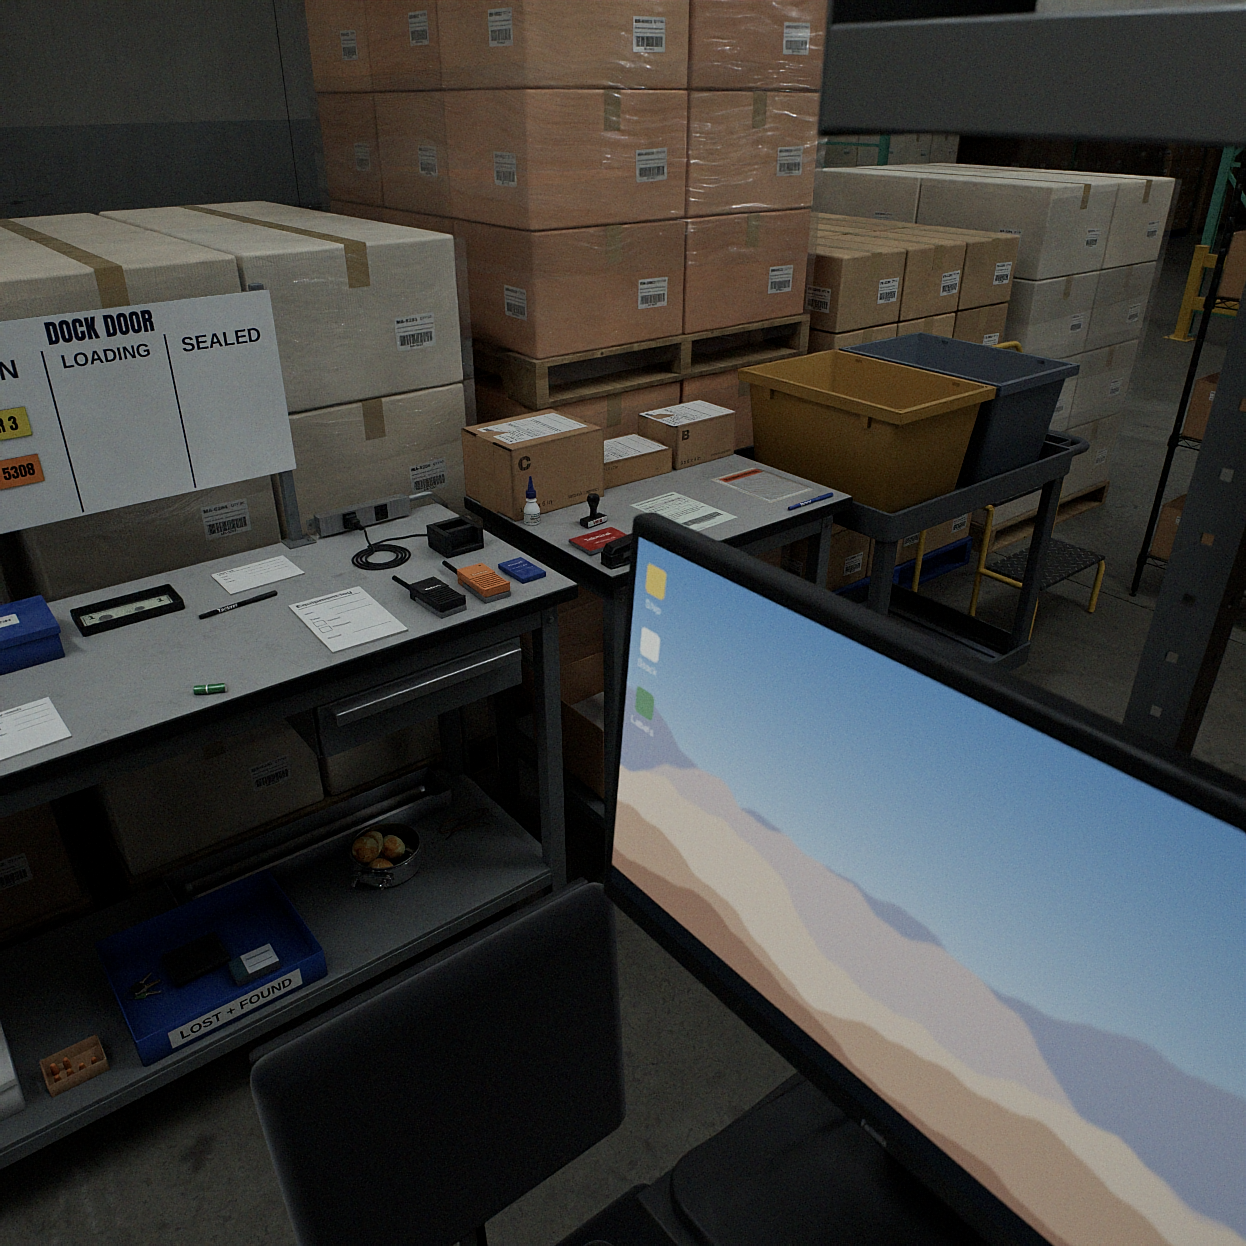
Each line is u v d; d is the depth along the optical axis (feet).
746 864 2.016
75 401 5.695
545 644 6.468
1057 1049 1.515
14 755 4.638
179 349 5.945
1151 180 13.145
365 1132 3.046
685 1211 2.139
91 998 6.269
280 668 5.379
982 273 11.530
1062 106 0.972
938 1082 1.726
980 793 1.530
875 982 1.797
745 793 1.971
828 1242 2.074
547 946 3.302
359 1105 2.995
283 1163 2.906
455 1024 3.144
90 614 5.912
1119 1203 1.483
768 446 8.868
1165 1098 1.387
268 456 6.541
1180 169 45.650
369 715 5.669
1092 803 1.384
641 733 2.207
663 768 2.170
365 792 7.907
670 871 2.233
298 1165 2.923
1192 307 26.471
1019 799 1.477
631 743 2.246
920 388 8.717
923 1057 1.742
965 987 1.634
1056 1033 1.511
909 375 8.777
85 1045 5.886
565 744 8.128
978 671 1.507
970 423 8.290
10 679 5.273
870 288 10.412
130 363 5.804
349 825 7.730
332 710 5.573
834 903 1.838
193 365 6.031
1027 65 0.987
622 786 2.312
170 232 7.576
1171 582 2.495
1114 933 1.399
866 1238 2.081
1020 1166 1.620
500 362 8.527
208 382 6.124
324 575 6.428
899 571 12.725
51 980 6.395
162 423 6.044
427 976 3.108
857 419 7.932
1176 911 1.319
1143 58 0.901
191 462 6.242
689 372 9.195
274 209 9.120
